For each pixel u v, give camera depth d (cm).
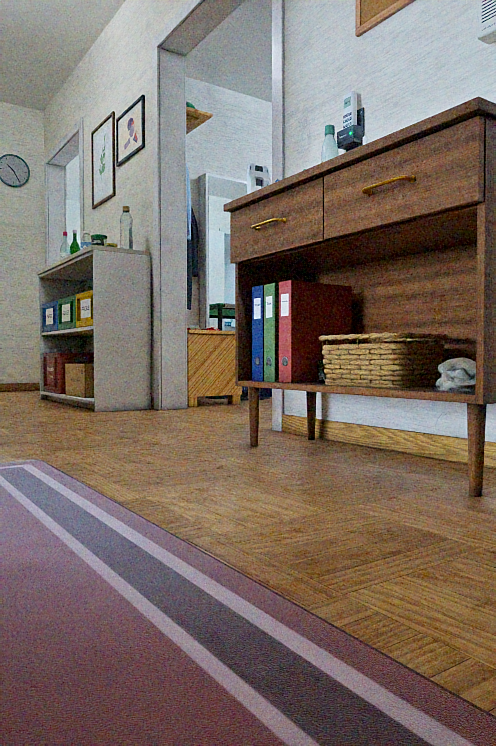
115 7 359.6
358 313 189.5
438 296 163.1
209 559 82.0
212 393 348.6
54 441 201.2
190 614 64.5
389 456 170.0
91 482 135.1
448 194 118.5
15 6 358.4
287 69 221.8
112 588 71.8
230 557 84.3
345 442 196.9
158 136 315.5
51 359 383.5
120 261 315.4
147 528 96.9
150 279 325.7
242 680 51.3
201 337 343.3
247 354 191.5
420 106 169.8
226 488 128.7
